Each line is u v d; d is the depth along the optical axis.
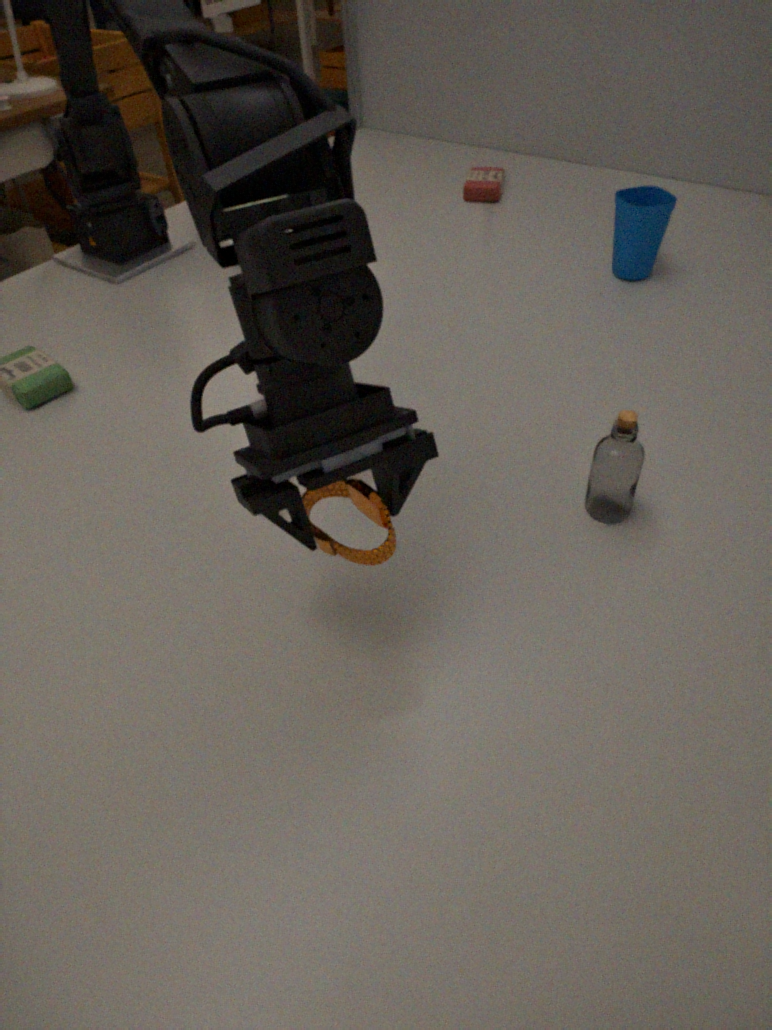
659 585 0.552
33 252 2.260
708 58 1.047
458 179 1.218
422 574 0.572
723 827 0.418
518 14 1.164
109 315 0.918
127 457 0.701
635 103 1.140
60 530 0.629
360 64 1.385
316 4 7.451
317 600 0.557
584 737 0.463
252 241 0.332
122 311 0.925
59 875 0.416
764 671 0.493
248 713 0.488
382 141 1.390
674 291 0.894
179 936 0.390
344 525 0.617
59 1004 0.369
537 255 0.987
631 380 0.756
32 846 0.429
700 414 0.708
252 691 0.500
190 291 0.957
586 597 0.547
